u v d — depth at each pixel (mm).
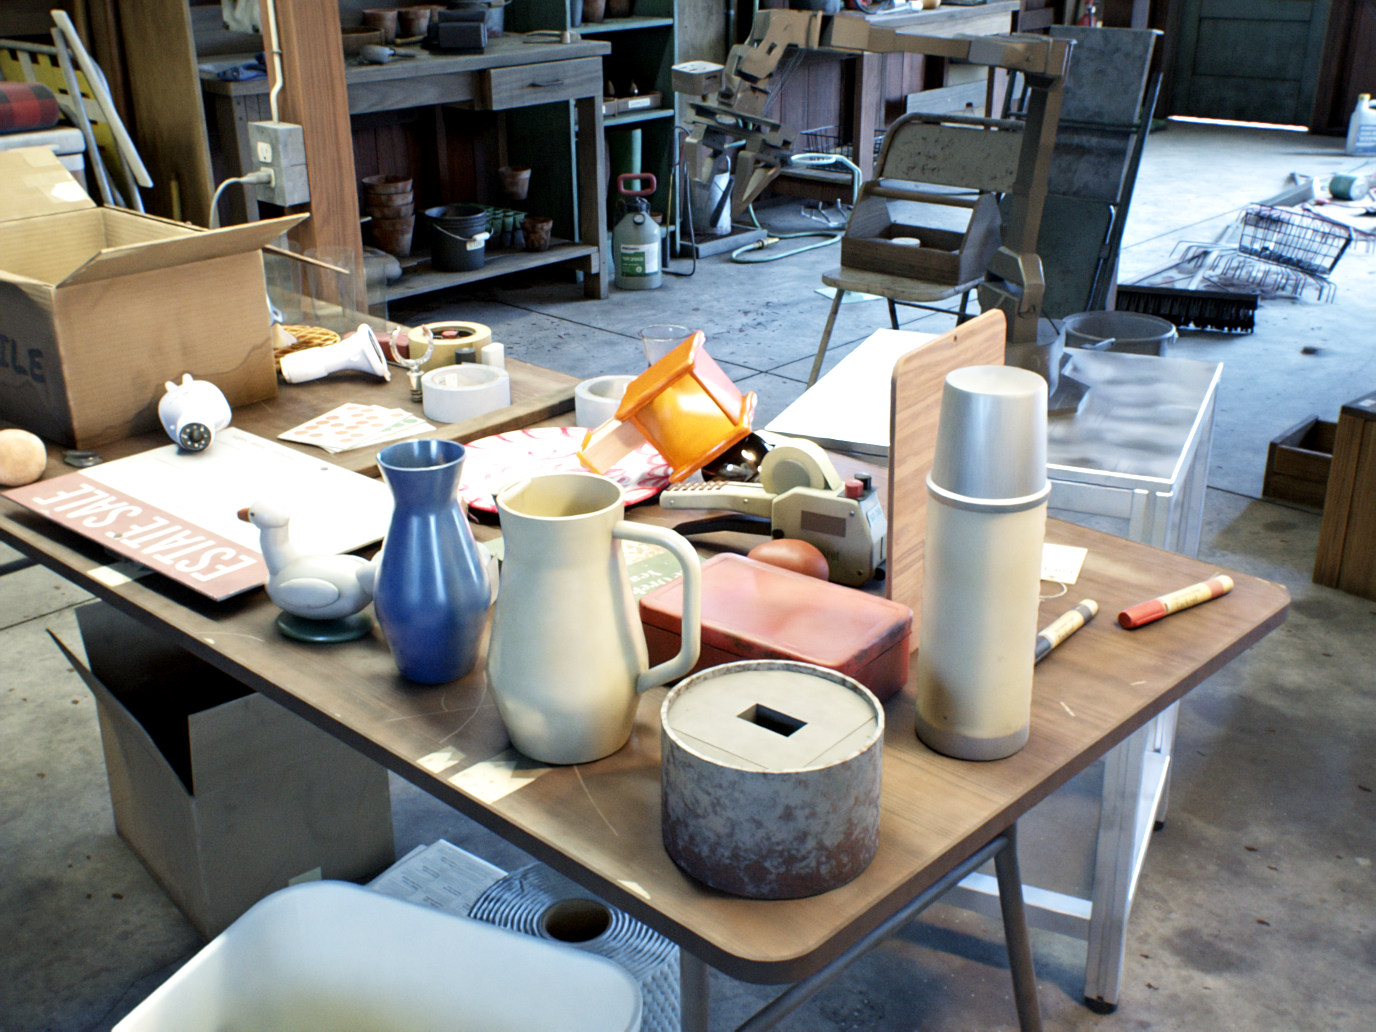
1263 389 4358
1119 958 1975
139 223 2161
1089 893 2245
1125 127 4184
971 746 1194
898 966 2099
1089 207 4227
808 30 1752
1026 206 1920
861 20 1745
